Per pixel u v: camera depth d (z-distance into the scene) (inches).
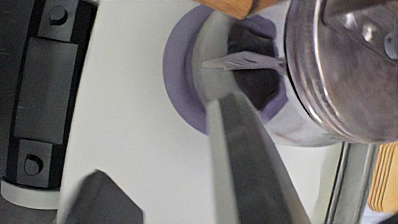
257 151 2.11
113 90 10.32
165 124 10.89
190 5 10.98
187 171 11.19
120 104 10.41
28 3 30.39
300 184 12.65
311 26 4.97
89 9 31.94
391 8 3.95
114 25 10.24
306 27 5.07
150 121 10.73
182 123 11.07
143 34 10.54
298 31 5.22
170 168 11.00
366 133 5.35
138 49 10.51
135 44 10.48
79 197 3.03
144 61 10.59
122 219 3.24
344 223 12.45
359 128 5.29
